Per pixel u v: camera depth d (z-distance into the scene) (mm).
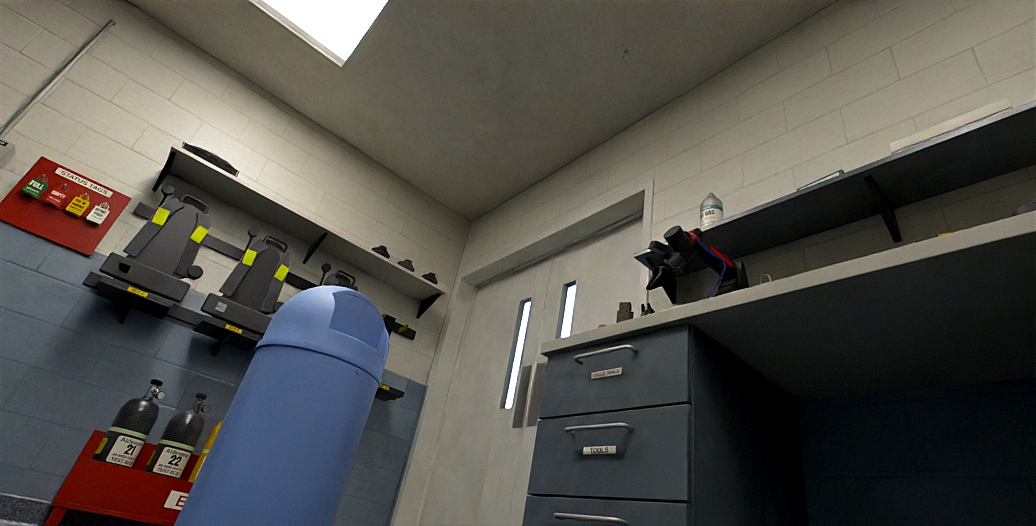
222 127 3119
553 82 2917
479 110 3199
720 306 1200
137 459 2382
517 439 2783
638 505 1143
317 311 1756
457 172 3756
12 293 2283
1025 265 883
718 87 2619
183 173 2818
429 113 3297
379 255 3259
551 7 2533
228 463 1501
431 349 3671
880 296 1039
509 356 3207
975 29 1721
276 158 3295
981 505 1184
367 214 3633
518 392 2967
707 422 1199
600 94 2931
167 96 2957
